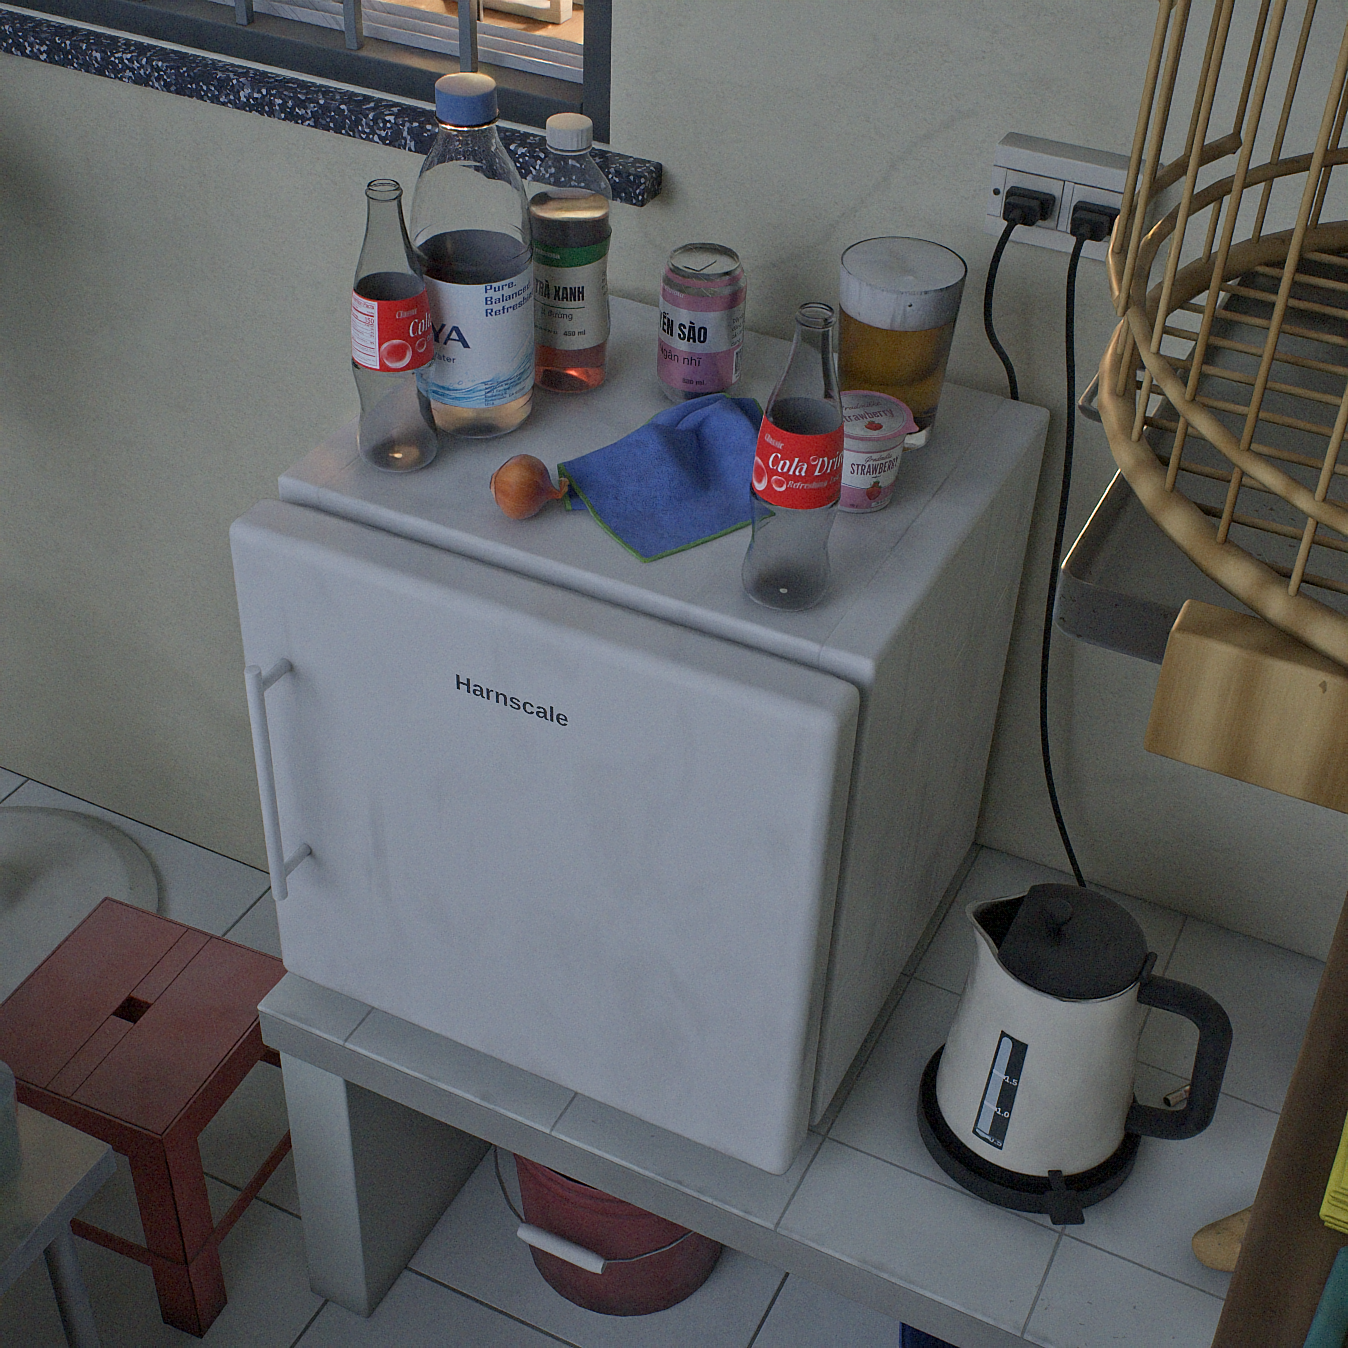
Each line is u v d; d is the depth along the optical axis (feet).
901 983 5.532
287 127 5.725
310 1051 5.375
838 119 4.913
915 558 4.349
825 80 4.871
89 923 6.371
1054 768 5.741
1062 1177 4.840
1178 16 1.548
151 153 6.022
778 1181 4.957
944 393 4.972
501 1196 6.628
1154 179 1.901
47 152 6.220
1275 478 1.526
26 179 6.329
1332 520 1.485
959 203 4.889
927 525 4.462
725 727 4.021
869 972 4.963
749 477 4.533
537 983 4.791
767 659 4.045
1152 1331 4.647
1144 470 1.701
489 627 4.176
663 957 4.518
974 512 4.518
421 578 4.237
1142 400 1.714
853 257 4.551
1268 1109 5.213
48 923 7.405
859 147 4.929
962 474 4.651
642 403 4.870
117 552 7.173
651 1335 6.217
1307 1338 2.404
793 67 4.891
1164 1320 4.673
